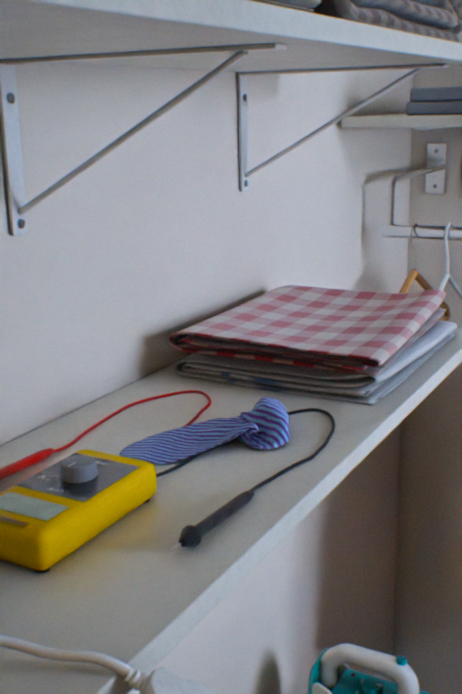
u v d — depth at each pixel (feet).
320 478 2.367
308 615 5.132
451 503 6.351
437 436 6.277
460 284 5.929
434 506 6.422
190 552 1.987
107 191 2.989
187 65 3.023
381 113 5.289
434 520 6.450
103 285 3.028
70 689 1.525
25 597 1.817
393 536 6.515
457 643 6.605
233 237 3.816
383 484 6.152
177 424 2.796
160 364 3.407
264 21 1.779
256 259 4.035
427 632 6.707
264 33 1.791
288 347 3.029
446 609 6.580
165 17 1.470
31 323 2.722
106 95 2.927
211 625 4.039
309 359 3.000
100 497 2.050
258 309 3.617
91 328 2.994
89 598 1.808
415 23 2.871
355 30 2.210
